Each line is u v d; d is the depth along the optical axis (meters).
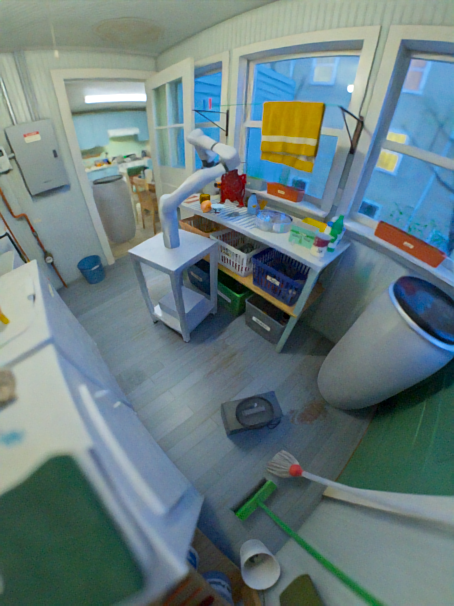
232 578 0.516
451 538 0.206
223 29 0.683
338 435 1.111
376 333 0.780
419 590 0.156
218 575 0.506
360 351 0.881
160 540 0.233
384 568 0.263
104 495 0.232
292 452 1.053
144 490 0.369
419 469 0.484
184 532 0.340
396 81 0.487
